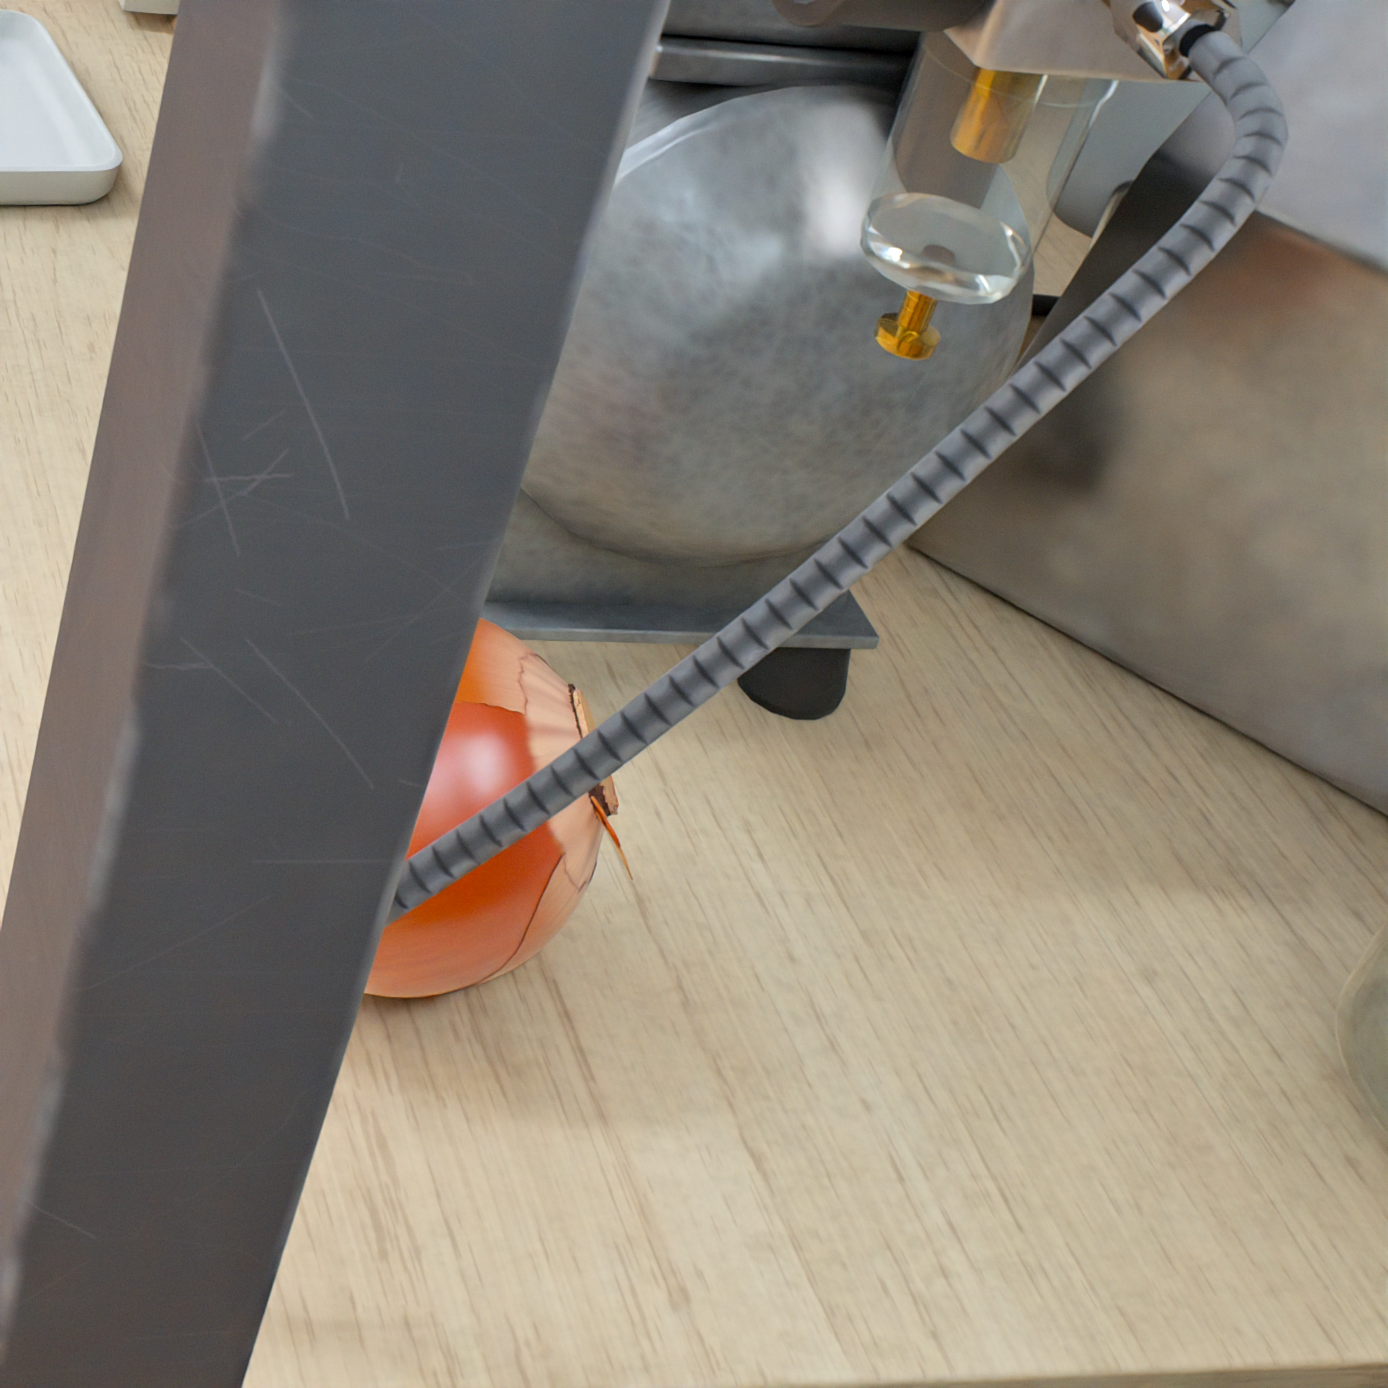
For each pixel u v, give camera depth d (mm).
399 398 274
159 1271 354
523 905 495
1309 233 602
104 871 309
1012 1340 486
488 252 265
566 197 262
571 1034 534
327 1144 500
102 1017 323
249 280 263
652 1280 484
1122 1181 524
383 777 306
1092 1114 538
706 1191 505
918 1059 544
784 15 442
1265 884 610
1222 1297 502
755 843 594
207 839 308
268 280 263
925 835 606
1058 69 436
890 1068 540
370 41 249
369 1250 480
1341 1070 561
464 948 497
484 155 258
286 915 317
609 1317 476
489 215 262
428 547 287
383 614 291
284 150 254
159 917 314
